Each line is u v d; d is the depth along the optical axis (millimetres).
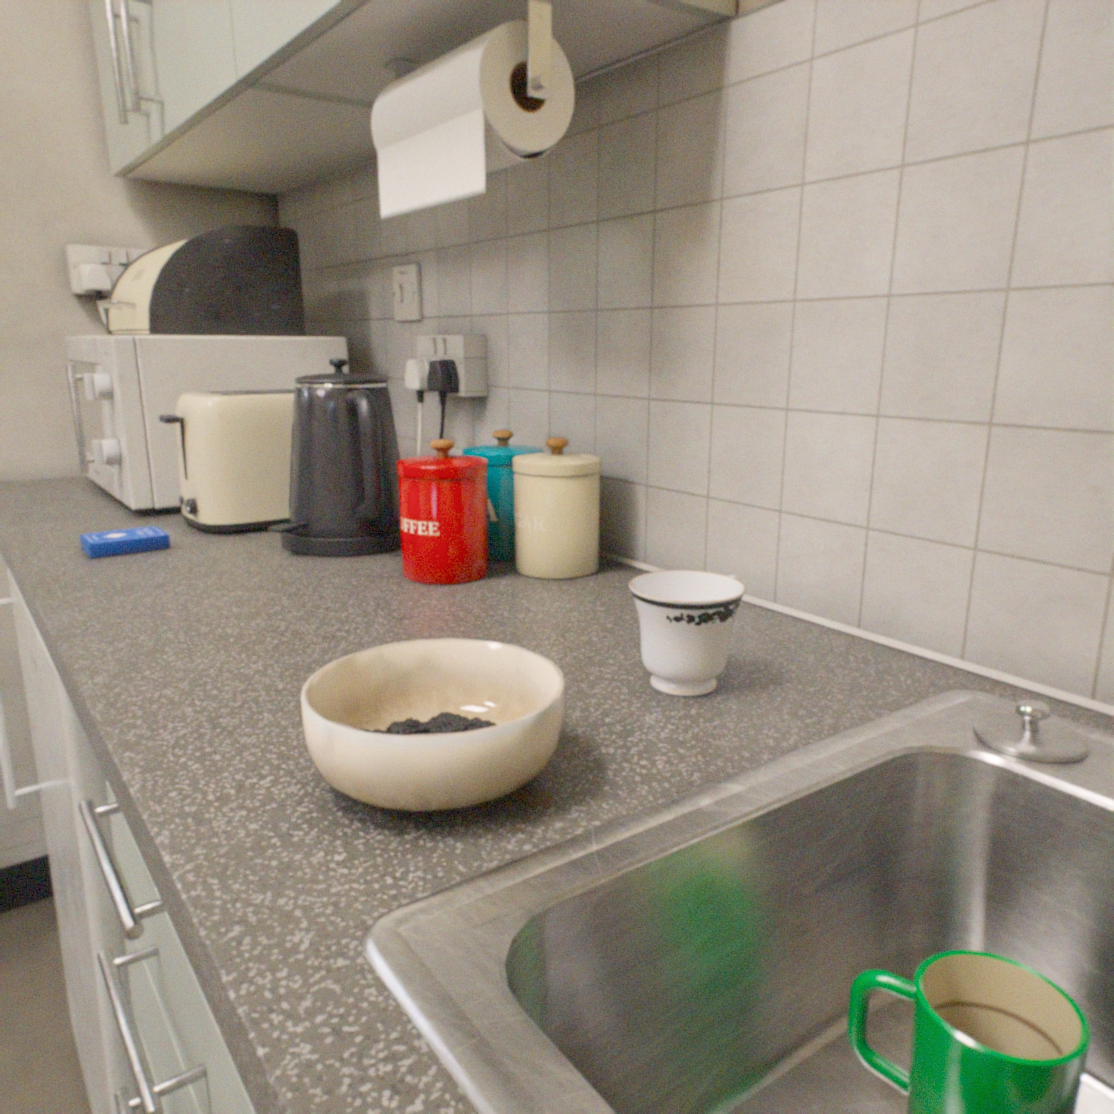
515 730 487
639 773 558
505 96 788
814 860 548
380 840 484
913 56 705
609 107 998
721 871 499
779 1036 549
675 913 481
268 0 949
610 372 1059
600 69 1004
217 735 612
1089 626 654
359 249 1583
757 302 863
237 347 1379
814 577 852
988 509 703
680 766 567
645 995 475
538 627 841
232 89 1098
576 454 1028
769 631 830
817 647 787
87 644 795
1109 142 603
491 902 427
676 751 588
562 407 1149
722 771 561
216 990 394
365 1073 332
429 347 1330
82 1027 1282
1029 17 634
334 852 473
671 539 1011
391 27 874
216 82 1124
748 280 868
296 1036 350
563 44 921
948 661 747
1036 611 684
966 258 691
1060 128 626
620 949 460
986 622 718
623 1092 475
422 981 373
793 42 792
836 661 753
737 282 880
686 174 916
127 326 1498
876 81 733
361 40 912
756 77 829
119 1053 1014
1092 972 539
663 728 622
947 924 606
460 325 1332
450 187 844
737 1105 523
